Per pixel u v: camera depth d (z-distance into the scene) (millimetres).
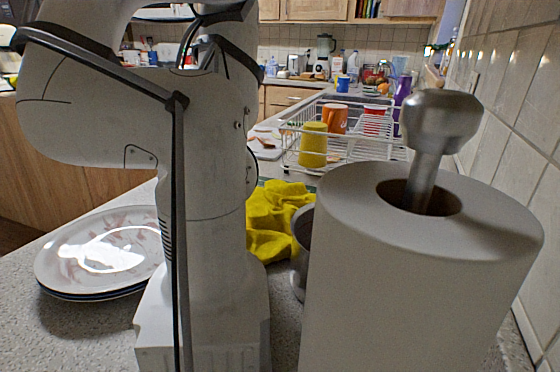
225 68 353
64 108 203
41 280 366
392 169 179
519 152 314
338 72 2697
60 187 1745
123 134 207
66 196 1759
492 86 455
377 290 122
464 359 130
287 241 462
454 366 131
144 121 204
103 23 266
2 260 444
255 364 263
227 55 362
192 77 212
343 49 2737
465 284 109
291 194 620
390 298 120
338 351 151
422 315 118
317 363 170
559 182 234
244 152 244
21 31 191
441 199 159
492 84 457
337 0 2433
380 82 2369
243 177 255
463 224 126
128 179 1874
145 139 208
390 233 118
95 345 325
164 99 194
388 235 117
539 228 125
